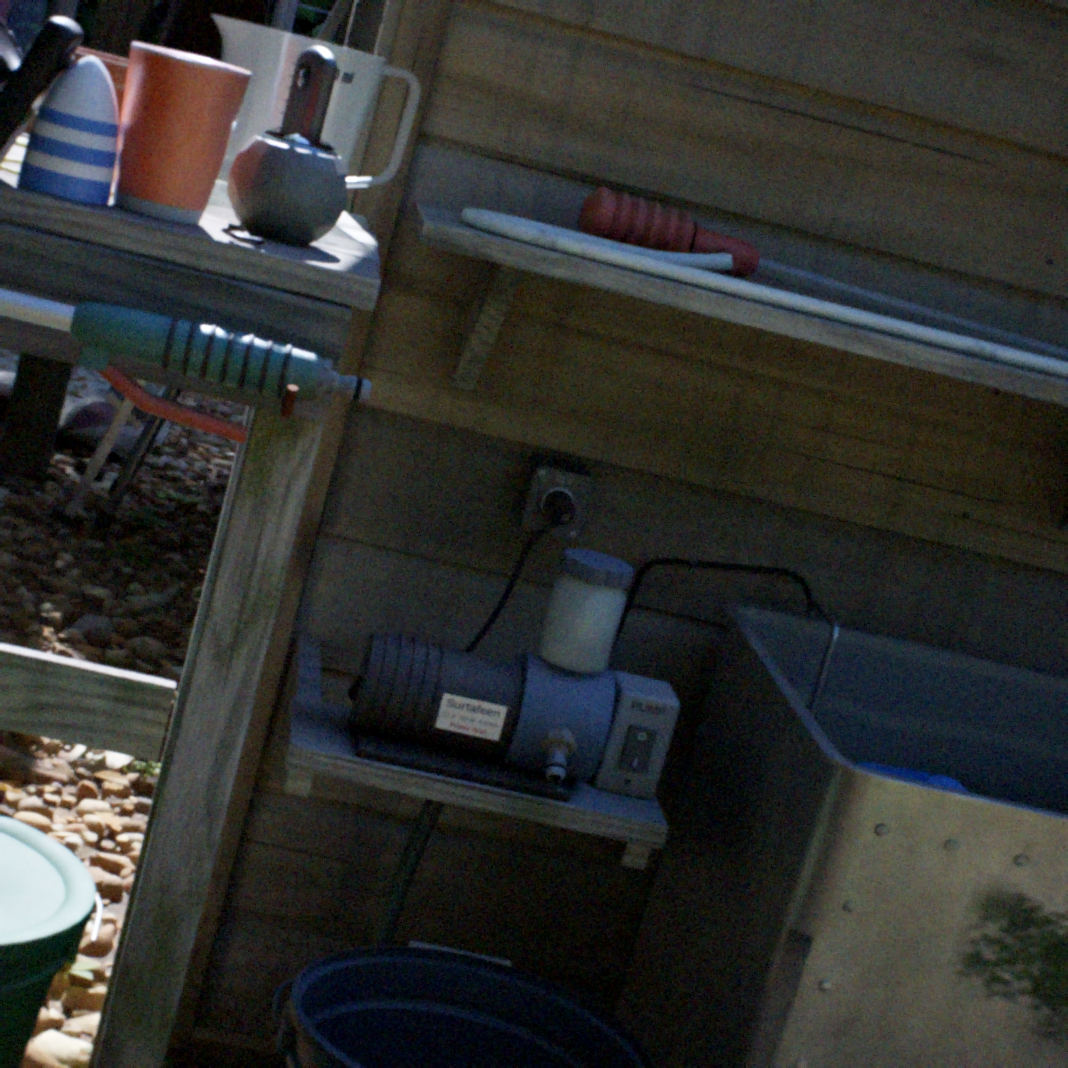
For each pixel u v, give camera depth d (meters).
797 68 1.966
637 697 1.801
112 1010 1.581
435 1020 1.832
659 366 2.013
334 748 1.746
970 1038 1.635
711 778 1.924
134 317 1.407
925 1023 1.629
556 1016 1.817
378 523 2.022
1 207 1.442
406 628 2.046
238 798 2.055
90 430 4.489
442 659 1.758
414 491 2.019
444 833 2.098
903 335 1.862
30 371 4.146
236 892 2.086
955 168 1.998
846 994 1.618
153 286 1.454
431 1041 1.834
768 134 1.976
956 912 1.612
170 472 4.559
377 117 1.931
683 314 2.005
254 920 2.102
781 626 2.022
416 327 1.986
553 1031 1.817
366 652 1.790
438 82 1.940
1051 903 1.617
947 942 1.617
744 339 2.015
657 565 2.055
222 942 2.097
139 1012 1.583
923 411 2.052
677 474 2.037
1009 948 1.622
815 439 2.041
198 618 1.919
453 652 1.776
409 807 2.084
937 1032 1.632
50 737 1.956
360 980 1.793
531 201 1.971
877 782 1.585
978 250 2.016
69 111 1.448
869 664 2.037
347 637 2.042
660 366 2.013
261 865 2.082
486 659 1.780
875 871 1.599
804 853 1.620
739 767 1.844
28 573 3.610
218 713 1.540
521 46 1.939
